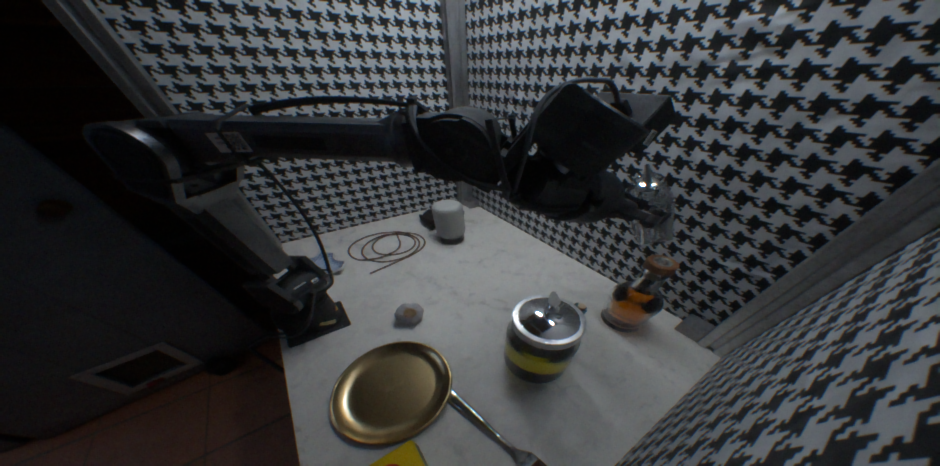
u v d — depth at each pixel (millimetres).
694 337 479
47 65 909
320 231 790
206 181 311
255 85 529
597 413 381
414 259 691
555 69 495
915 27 225
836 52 260
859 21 243
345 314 528
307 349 467
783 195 334
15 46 860
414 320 495
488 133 181
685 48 343
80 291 827
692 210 422
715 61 327
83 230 759
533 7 475
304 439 353
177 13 432
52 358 877
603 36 409
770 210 350
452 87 701
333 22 530
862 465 86
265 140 221
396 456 300
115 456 963
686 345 476
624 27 383
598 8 398
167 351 1079
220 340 1199
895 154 260
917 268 191
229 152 234
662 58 366
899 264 225
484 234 798
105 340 937
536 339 313
